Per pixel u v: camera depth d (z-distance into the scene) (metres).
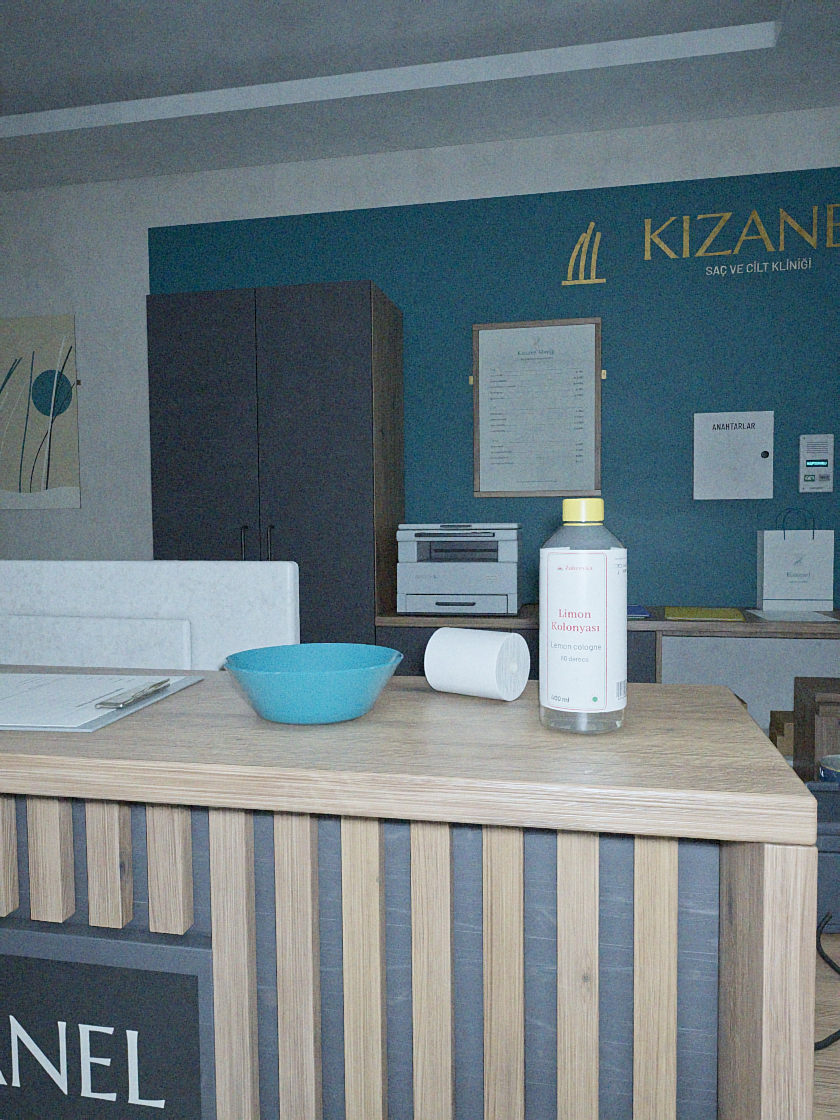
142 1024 0.761
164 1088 0.760
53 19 2.501
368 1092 0.722
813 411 2.842
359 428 2.694
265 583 0.971
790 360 2.848
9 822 0.794
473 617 2.672
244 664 0.736
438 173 3.055
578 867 0.674
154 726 0.673
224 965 0.743
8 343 3.446
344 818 0.712
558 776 0.532
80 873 0.793
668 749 0.592
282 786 0.554
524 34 2.601
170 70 2.789
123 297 3.338
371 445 2.690
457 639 0.765
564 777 0.530
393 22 2.532
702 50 2.460
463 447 3.093
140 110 2.830
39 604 1.059
